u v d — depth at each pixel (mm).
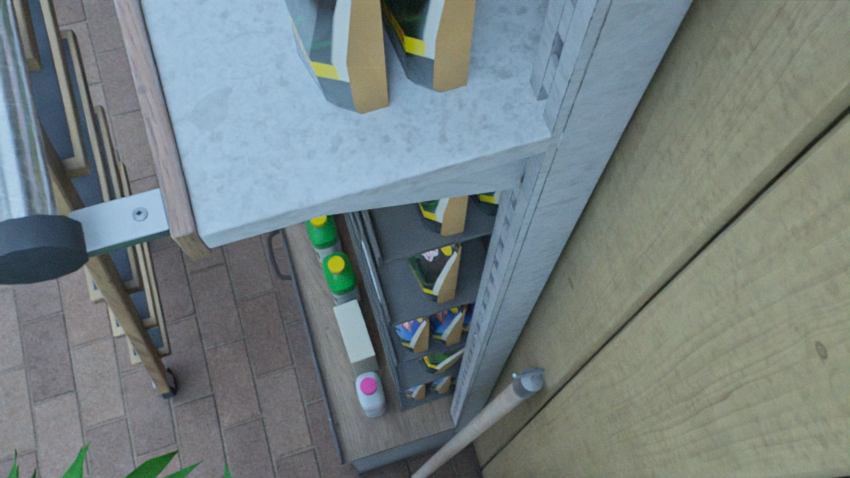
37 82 1108
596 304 663
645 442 642
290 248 1922
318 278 1898
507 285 752
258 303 2239
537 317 897
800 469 412
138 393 2163
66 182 1069
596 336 690
